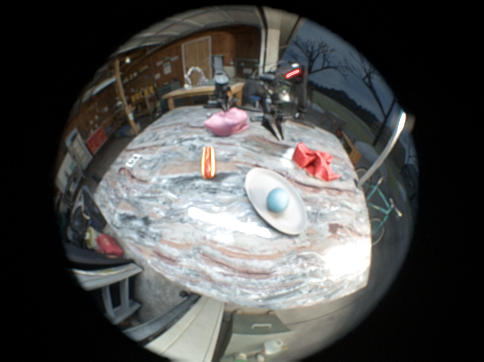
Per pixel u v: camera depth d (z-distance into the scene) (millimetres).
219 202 320
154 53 984
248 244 260
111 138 2509
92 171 1485
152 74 1801
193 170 383
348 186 365
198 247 251
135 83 1892
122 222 258
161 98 2403
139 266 673
